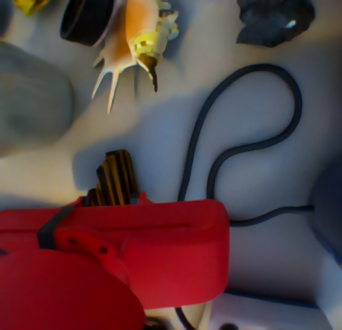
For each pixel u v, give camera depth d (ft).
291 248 0.849
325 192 0.690
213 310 0.738
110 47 0.766
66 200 0.917
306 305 0.834
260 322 0.710
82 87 0.850
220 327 0.710
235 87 0.796
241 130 0.813
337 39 0.733
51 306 0.241
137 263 0.450
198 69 0.800
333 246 0.600
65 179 0.905
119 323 0.284
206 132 0.826
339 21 0.722
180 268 0.458
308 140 0.793
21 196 0.941
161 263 0.453
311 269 0.852
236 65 0.785
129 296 0.342
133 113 0.843
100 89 0.844
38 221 0.582
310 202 0.774
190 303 0.487
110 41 0.768
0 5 0.839
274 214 0.778
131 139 0.856
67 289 0.274
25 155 0.912
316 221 0.717
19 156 0.916
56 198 0.921
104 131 0.863
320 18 0.729
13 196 0.946
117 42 0.764
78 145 0.881
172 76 0.812
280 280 0.870
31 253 0.317
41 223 0.573
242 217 0.852
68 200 0.916
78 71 0.843
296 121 0.768
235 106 0.804
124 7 0.755
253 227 0.853
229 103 0.805
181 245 0.445
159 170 0.861
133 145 0.858
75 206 0.653
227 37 0.775
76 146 0.882
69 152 0.888
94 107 0.855
